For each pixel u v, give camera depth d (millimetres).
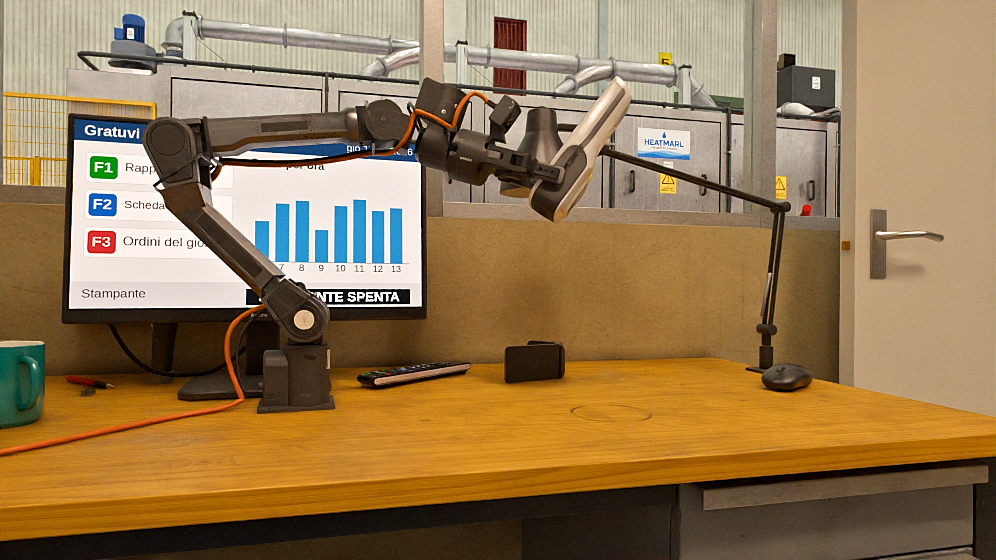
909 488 707
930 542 748
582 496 638
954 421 782
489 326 1299
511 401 888
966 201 1402
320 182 997
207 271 937
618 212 1389
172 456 603
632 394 950
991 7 1422
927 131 1367
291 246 976
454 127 852
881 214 1325
